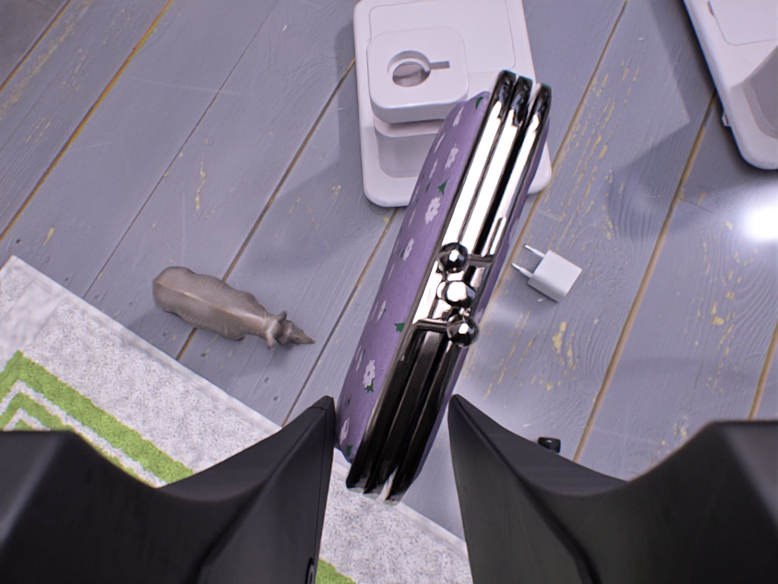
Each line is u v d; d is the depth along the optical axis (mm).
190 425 399
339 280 427
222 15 510
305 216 445
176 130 477
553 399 390
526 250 424
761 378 385
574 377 394
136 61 501
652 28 473
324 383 405
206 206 454
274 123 472
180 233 448
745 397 382
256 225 446
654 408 384
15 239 457
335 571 364
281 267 434
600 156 442
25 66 509
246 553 66
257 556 71
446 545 364
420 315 97
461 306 84
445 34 347
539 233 427
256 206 450
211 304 370
